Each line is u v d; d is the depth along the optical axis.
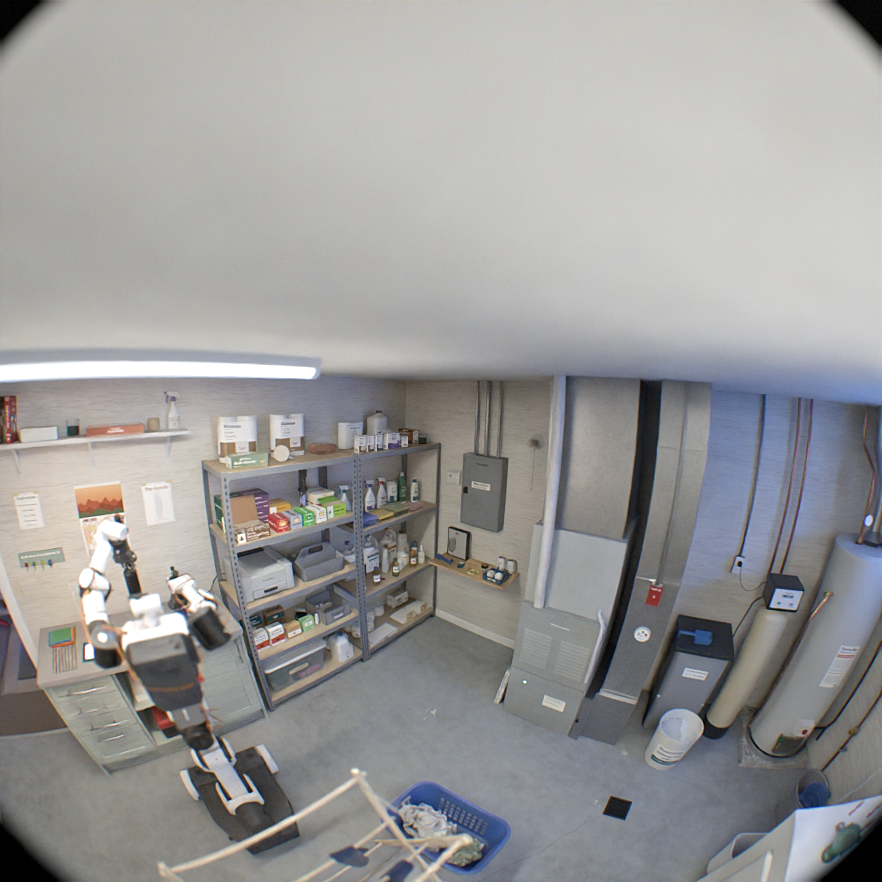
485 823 1.082
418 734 1.785
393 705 2.049
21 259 0.136
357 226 0.243
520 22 0.061
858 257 0.111
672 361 0.856
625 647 1.585
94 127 0.066
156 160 0.114
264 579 1.874
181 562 1.775
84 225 0.144
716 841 0.503
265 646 1.886
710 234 0.184
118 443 1.454
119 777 0.750
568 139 0.128
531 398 2.550
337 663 2.343
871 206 0.060
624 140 0.118
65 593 1.116
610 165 0.142
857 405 1.092
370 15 0.059
